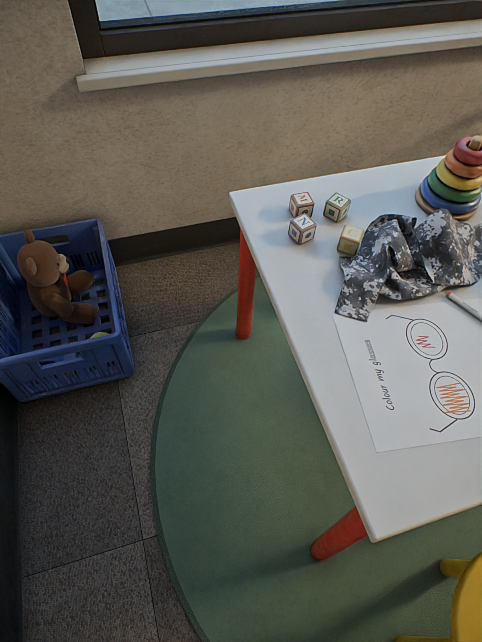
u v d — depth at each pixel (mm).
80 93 907
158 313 1232
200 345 1172
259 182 1238
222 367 1138
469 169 739
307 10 981
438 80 1138
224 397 1091
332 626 836
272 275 718
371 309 687
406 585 879
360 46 991
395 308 689
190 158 1109
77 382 1069
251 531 924
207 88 977
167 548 900
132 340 1180
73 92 902
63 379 1040
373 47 992
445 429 581
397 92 1131
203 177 1168
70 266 1249
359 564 897
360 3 1009
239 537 917
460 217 795
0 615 765
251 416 1066
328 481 987
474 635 603
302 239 747
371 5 1013
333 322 670
